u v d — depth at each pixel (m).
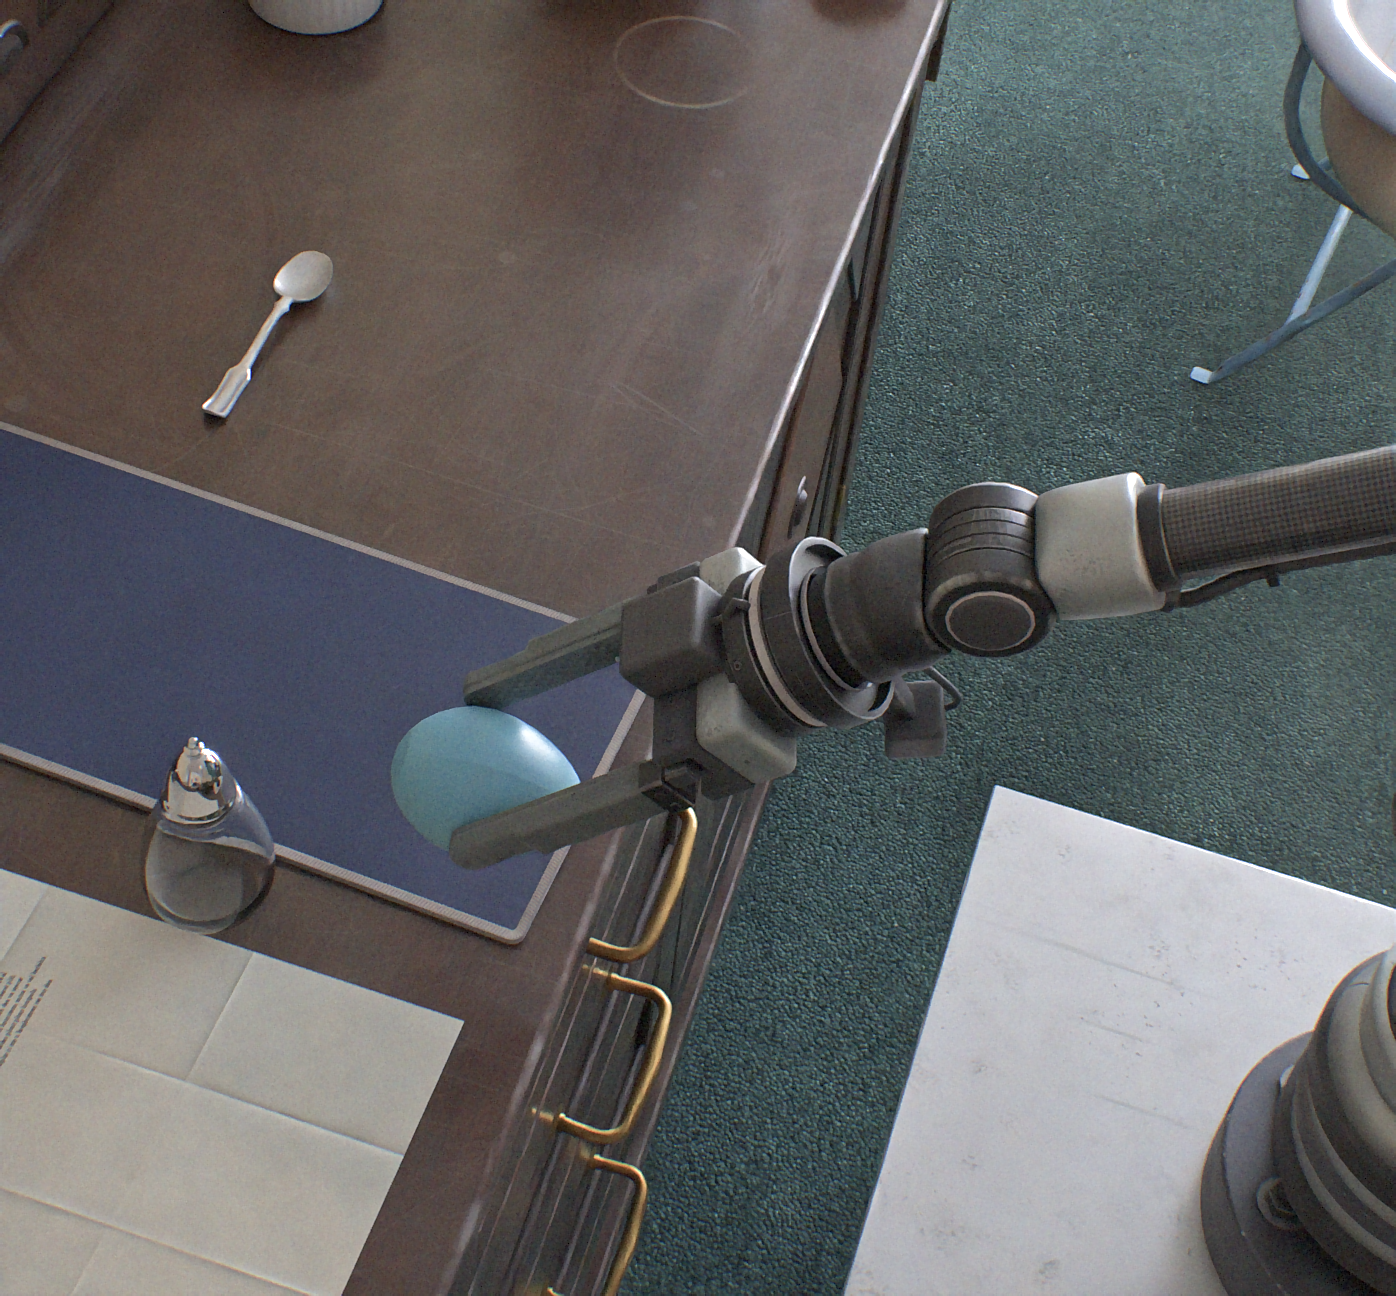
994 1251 1.146
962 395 2.624
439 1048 1.013
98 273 1.306
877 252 1.823
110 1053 0.999
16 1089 0.985
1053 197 2.859
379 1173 0.974
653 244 1.360
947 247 2.784
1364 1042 1.038
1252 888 1.296
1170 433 2.611
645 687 0.886
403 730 1.116
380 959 1.040
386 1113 0.991
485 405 1.265
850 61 1.486
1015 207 2.841
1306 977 1.262
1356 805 2.299
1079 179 2.885
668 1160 1.996
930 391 2.624
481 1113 0.996
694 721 0.876
